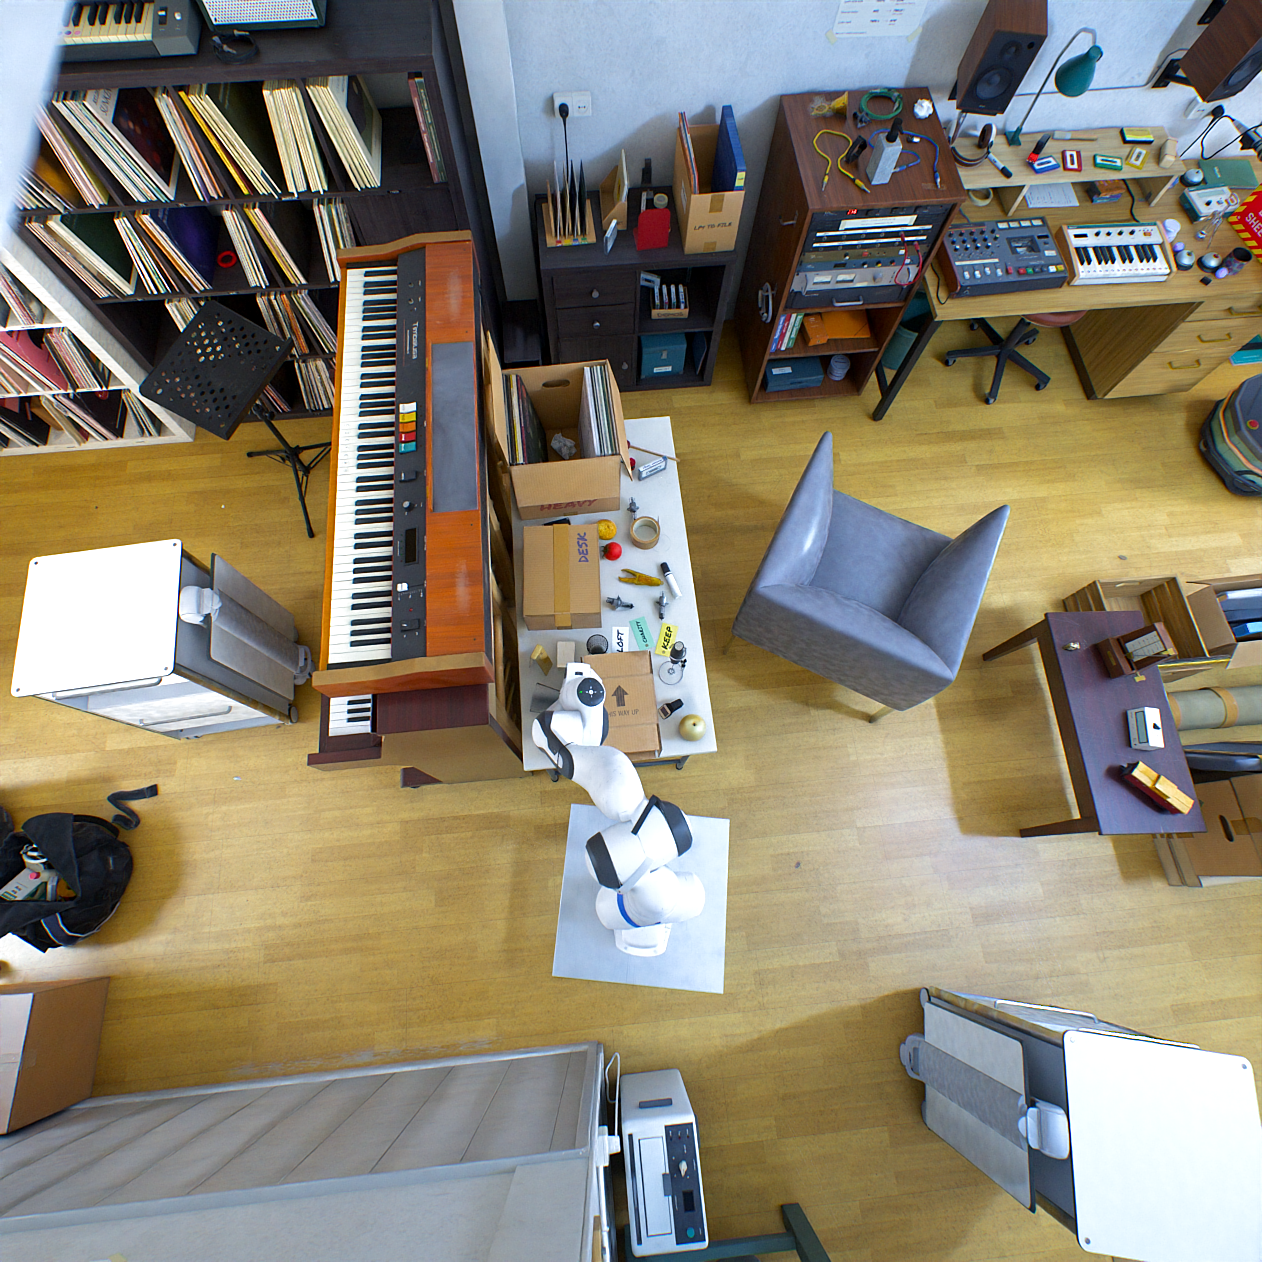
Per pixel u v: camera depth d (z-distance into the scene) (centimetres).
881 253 253.6
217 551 306.6
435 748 195.1
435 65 194.8
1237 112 275.3
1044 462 325.4
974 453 326.8
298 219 258.0
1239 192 283.6
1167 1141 161.5
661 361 325.6
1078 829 234.6
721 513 315.0
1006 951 254.6
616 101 248.2
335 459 186.0
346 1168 155.9
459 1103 193.8
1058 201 280.6
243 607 225.1
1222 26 229.3
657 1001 248.1
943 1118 203.1
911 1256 224.0
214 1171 162.3
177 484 317.8
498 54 220.6
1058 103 264.7
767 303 287.7
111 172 218.3
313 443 325.8
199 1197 146.4
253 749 277.3
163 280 252.5
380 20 195.7
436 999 247.8
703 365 331.9
